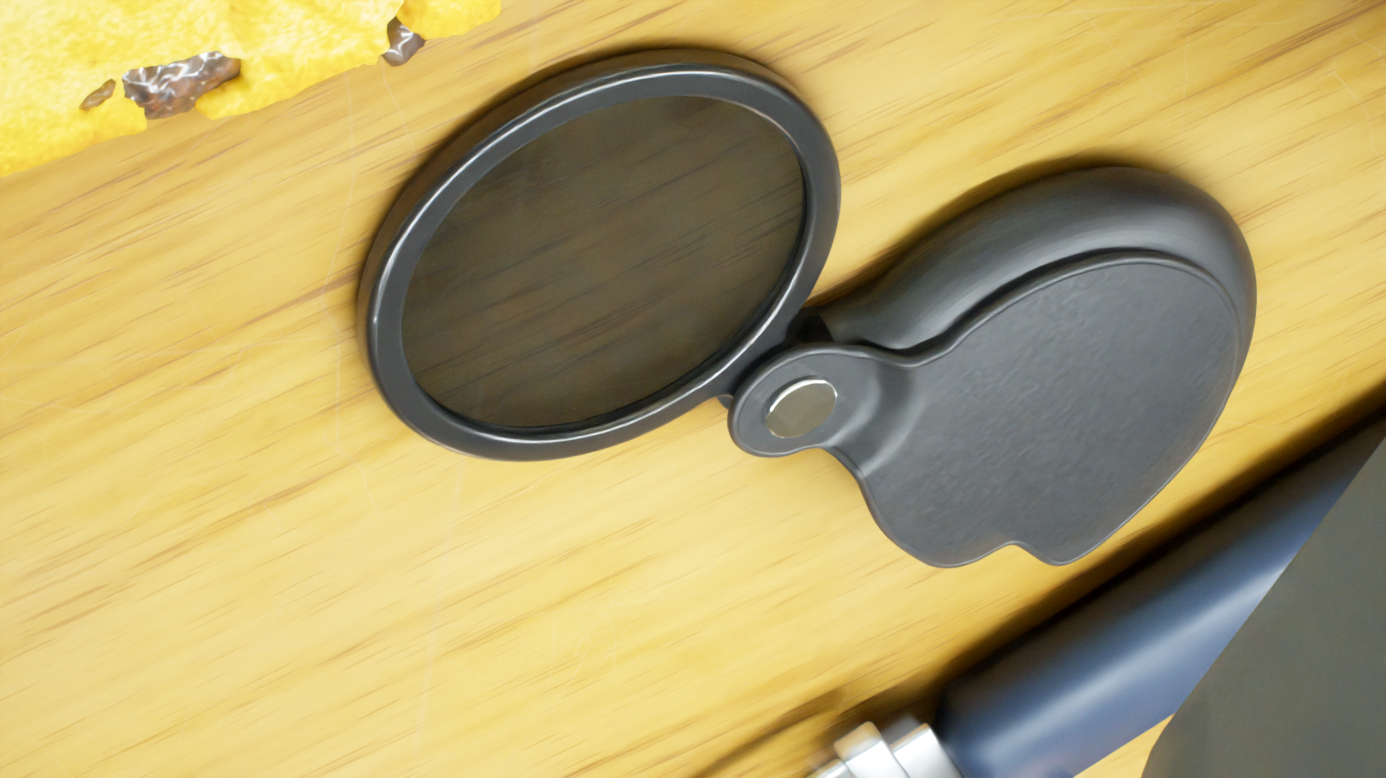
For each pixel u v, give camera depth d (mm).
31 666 412
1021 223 422
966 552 452
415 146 380
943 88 410
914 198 421
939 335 425
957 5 401
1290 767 95
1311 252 463
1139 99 426
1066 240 424
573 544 439
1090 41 415
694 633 463
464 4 344
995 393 432
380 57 369
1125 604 489
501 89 380
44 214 364
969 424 434
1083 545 462
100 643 414
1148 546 495
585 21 378
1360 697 93
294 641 429
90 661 416
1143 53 421
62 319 375
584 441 417
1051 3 408
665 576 452
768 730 487
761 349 419
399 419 402
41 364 379
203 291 382
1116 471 453
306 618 427
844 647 480
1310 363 481
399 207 383
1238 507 492
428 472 418
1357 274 471
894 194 419
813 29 394
